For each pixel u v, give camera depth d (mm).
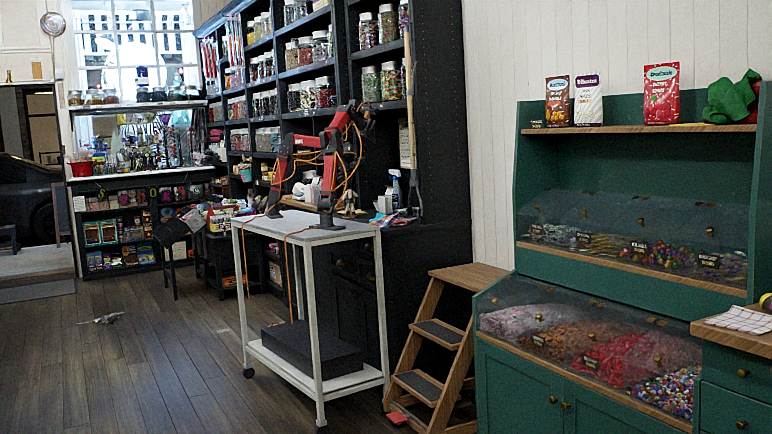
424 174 3190
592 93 2333
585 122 2357
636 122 2294
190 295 5878
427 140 3179
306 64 4444
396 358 3227
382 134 3902
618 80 2362
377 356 3428
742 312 1613
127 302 5756
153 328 4933
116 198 6863
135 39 7864
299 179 4993
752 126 1705
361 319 3541
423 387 2879
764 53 1855
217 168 7417
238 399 3538
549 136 2647
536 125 2543
